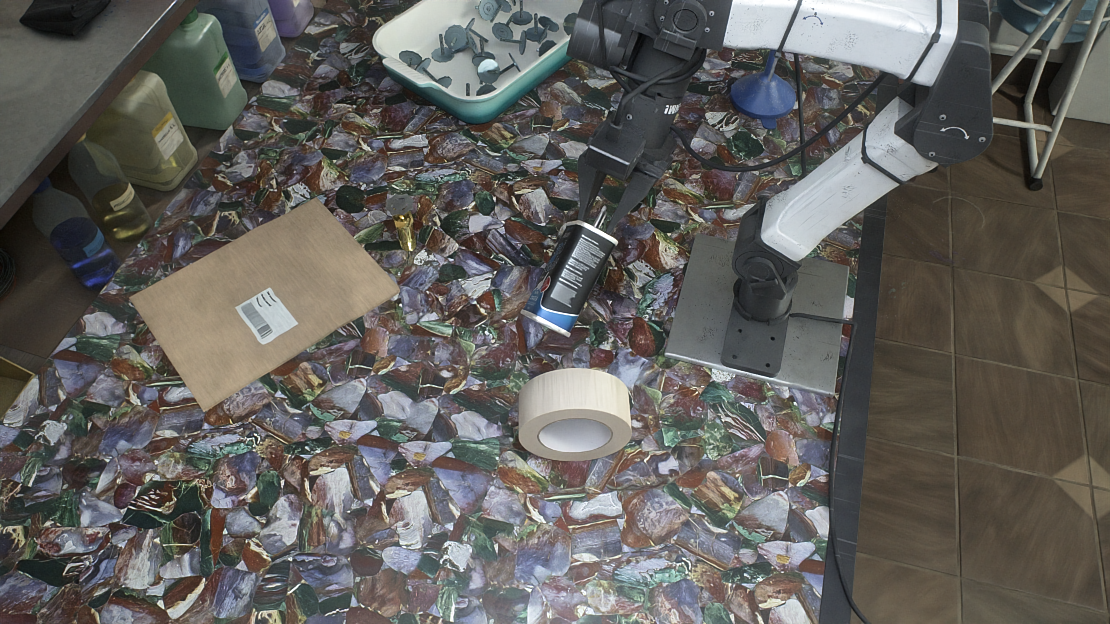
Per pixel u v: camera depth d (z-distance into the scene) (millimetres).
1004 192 2367
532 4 1403
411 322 1038
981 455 1883
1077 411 1948
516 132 1242
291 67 1338
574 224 823
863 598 1698
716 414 957
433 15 1343
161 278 1083
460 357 1006
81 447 940
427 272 1085
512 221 1136
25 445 942
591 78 1314
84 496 904
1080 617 1671
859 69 1321
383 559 860
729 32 705
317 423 955
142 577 851
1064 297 2145
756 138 1229
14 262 1595
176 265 1096
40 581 850
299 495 903
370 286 1067
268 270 1082
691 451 929
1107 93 2450
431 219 1140
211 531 880
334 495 902
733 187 1170
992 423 1931
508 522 882
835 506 893
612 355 1006
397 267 1090
